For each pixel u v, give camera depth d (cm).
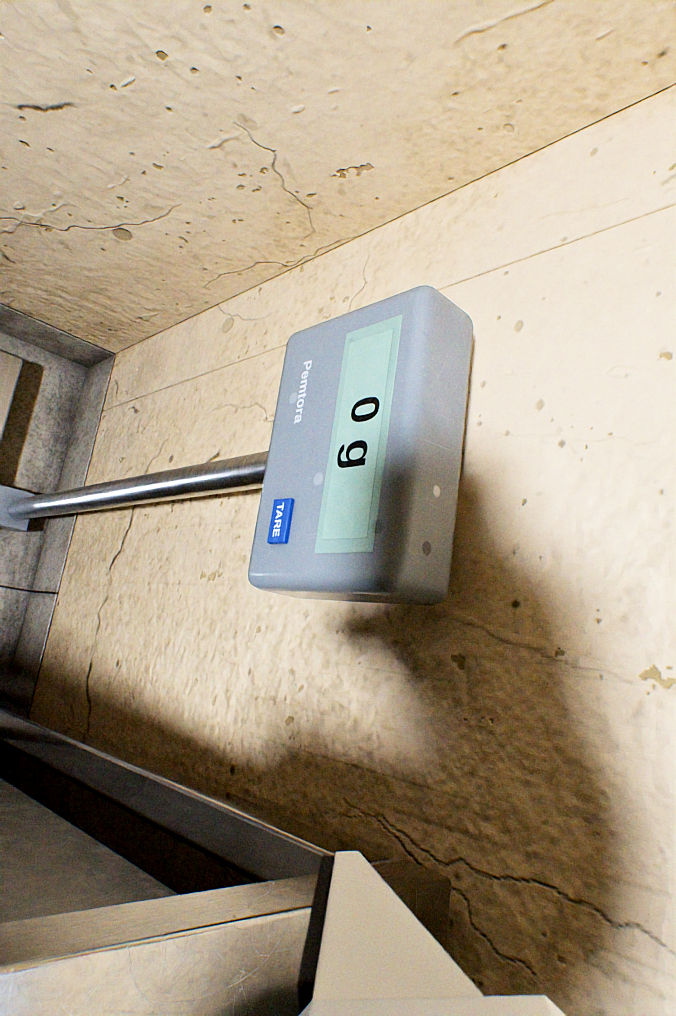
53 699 92.0
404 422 43.5
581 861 38.7
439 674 49.1
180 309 92.4
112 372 109.6
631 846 37.1
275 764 58.4
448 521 44.7
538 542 46.3
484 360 54.3
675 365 42.9
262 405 75.5
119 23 50.1
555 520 45.9
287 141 59.3
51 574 103.1
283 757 57.9
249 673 64.2
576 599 43.3
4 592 104.2
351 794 51.7
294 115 56.3
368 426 45.5
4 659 103.4
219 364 85.1
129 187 68.5
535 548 46.4
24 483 107.8
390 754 50.2
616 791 38.4
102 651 86.0
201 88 54.9
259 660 63.7
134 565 86.3
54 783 85.3
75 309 96.8
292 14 47.4
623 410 44.6
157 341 100.5
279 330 77.3
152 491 70.0
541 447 48.3
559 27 45.6
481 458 51.8
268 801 57.7
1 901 42.1
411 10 45.9
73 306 96.0
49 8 49.7
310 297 74.7
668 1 42.9
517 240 55.4
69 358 113.8
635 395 44.3
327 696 56.3
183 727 69.3
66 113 59.7
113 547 91.9
